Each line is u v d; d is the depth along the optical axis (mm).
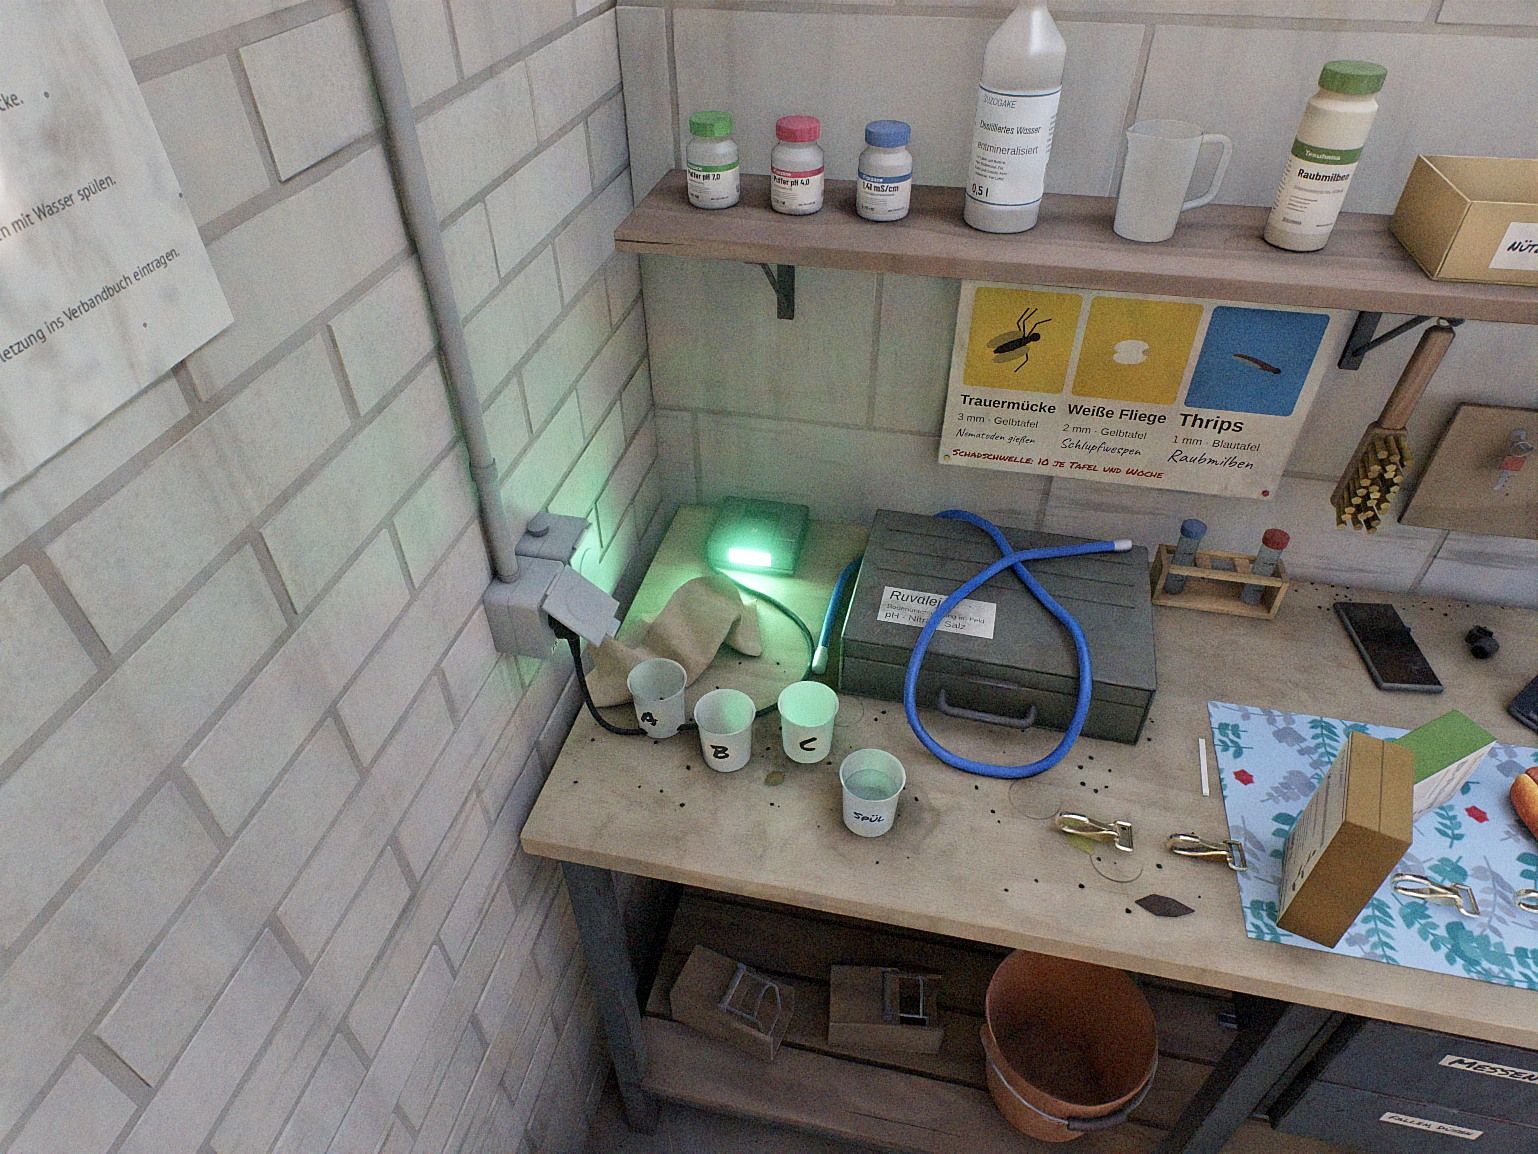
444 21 733
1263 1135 1352
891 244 929
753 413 1342
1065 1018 1455
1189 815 997
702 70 1064
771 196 996
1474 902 908
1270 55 943
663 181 1074
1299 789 1019
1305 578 1316
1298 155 867
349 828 755
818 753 1042
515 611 923
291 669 658
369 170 668
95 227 461
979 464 1272
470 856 980
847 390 1282
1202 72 964
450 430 825
